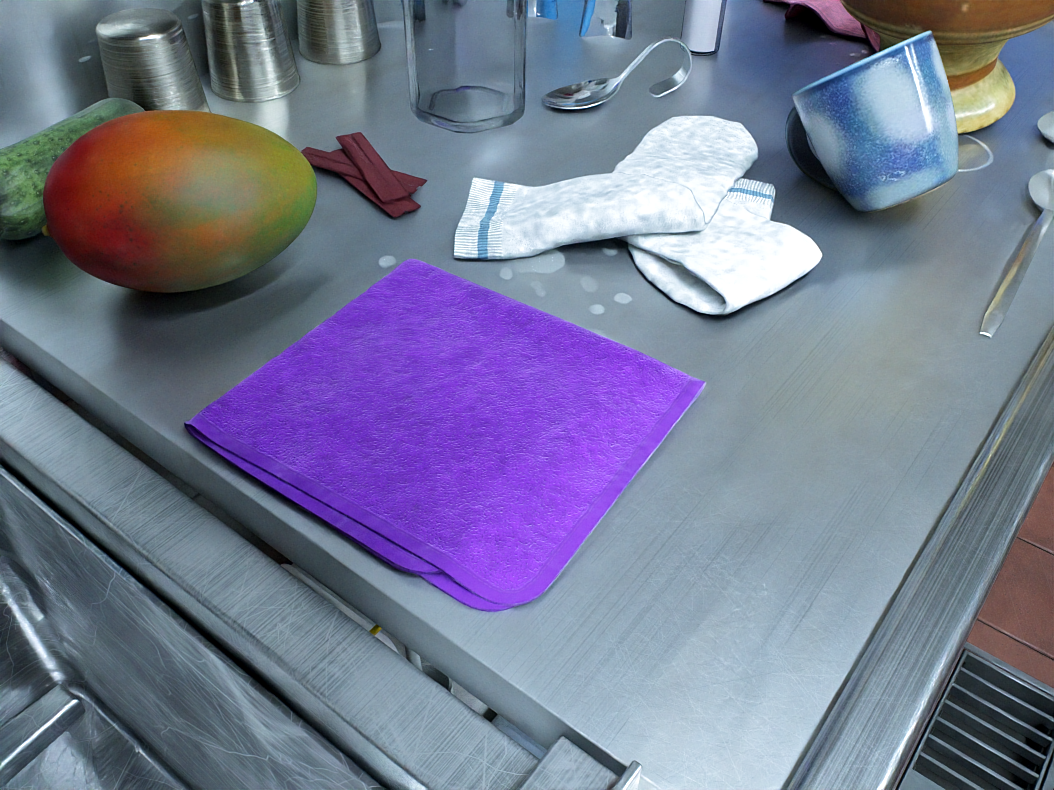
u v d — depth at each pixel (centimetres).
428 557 40.3
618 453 45.4
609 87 74.6
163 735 66.4
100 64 69.8
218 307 54.3
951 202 64.2
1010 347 52.6
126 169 48.3
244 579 43.8
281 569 44.3
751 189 63.8
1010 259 59.2
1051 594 143.3
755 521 43.0
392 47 82.4
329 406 47.1
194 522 46.3
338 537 42.0
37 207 57.1
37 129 68.1
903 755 33.6
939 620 37.5
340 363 49.5
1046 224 59.3
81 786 72.2
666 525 42.8
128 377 49.7
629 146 69.5
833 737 33.8
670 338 52.8
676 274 56.2
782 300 55.6
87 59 68.9
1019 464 44.0
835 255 59.2
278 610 42.6
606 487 43.8
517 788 33.8
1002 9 60.8
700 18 79.5
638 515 43.2
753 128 71.9
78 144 50.0
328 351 50.2
